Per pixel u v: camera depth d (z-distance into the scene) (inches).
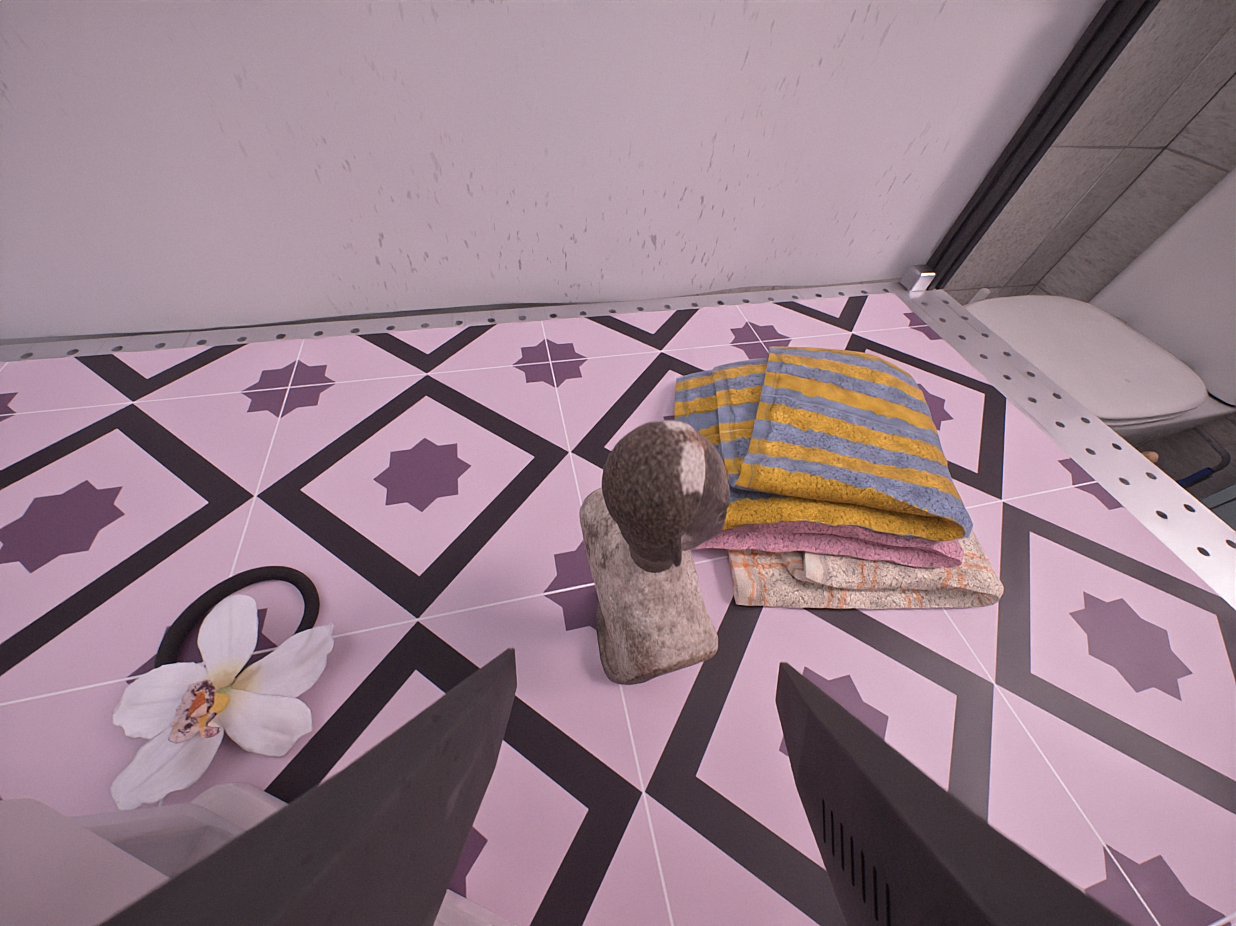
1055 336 32.63
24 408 9.66
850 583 7.86
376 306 12.66
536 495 9.25
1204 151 35.35
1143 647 8.18
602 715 6.85
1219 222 31.10
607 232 12.23
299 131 9.16
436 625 7.49
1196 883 6.13
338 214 10.56
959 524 7.11
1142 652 8.12
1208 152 35.16
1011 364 13.58
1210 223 31.50
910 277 15.70
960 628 8.15
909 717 7.16
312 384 10.75
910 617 8.21
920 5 9.85
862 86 10.96
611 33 8.92
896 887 2.05
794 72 10.37
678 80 9.78
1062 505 10.14
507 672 3.41
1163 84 32.88
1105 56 10.88
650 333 13.04
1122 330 33.90
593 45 9.02
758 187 12.42
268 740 6.08
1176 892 6.05
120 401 9.98
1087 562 9.24
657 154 10.90
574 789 6.26
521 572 8.19
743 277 14.89
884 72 10.78
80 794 5.84
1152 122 35.22
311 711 6.60
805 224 13.74
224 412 10.01
